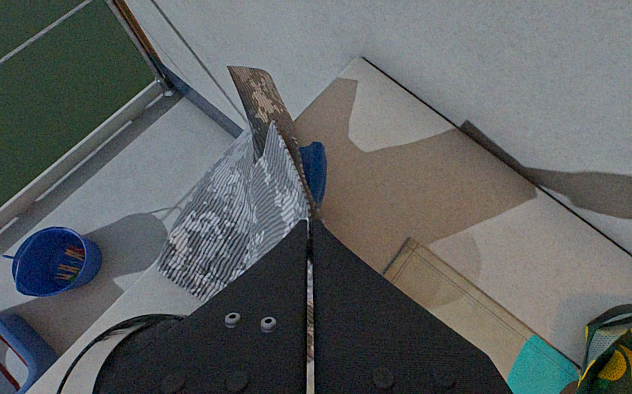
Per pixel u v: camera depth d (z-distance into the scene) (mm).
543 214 313
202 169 1066
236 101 781
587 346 269
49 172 960
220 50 607
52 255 954
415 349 67
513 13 220
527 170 321
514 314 284
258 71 288
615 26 188
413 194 309
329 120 324
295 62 459
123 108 1030
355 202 302
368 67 345
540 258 300
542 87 246
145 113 1106
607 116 230
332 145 317
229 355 65
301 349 69
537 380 269
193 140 1092
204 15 539
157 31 775
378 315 78
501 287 290
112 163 1049
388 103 335
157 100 1123
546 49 223
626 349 275
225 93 790
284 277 96
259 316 78
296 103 561
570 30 205
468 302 282
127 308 262
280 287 91
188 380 60
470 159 324
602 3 184
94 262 918
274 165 196
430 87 322
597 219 309
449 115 335
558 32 210
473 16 239
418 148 323
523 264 298
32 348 823
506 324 279
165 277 271
